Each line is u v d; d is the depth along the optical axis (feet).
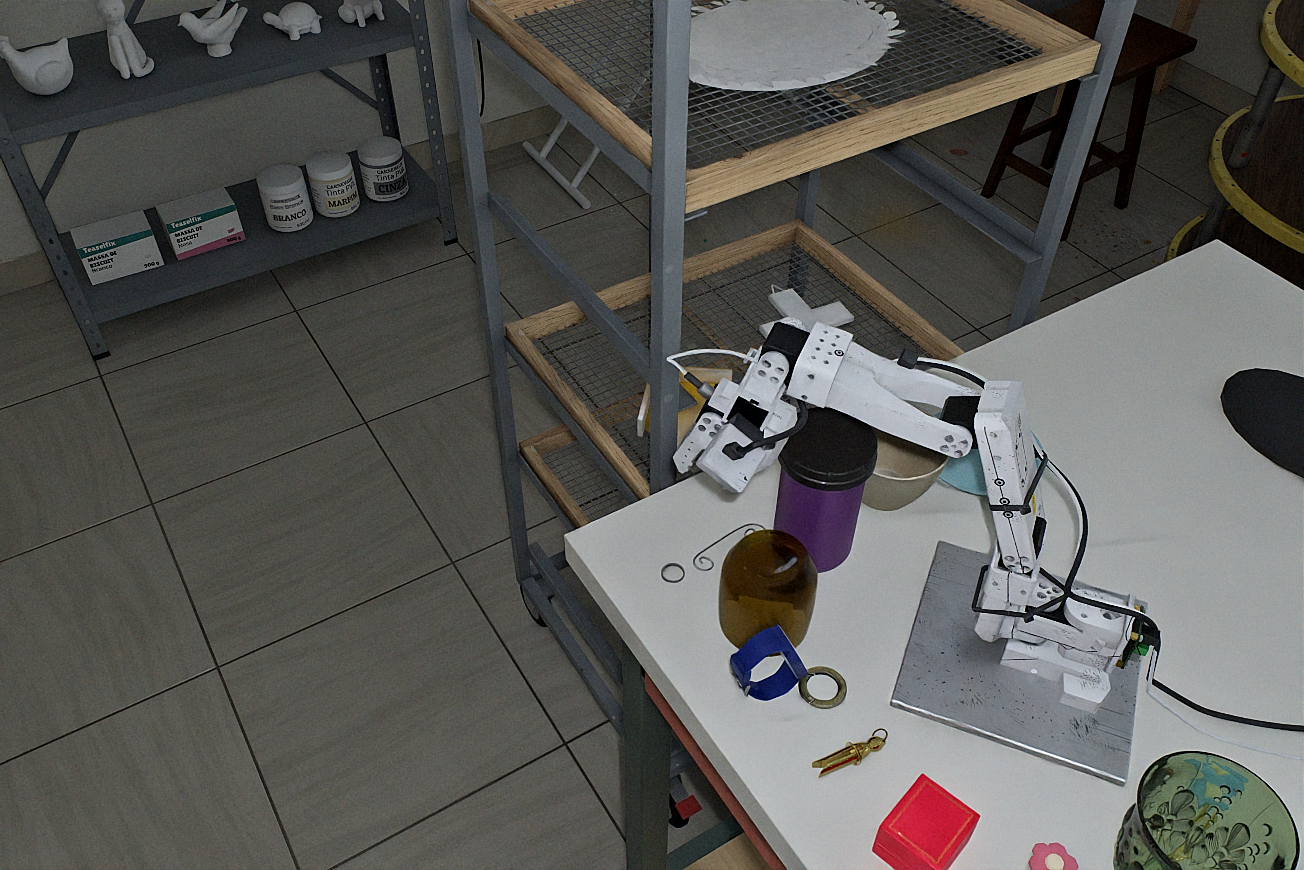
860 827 2.654
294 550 7.036
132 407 7.954
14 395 8.036
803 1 4.078
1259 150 6.271
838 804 2.695
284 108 9.170
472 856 5.637
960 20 12.468
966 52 11.920
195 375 8.199
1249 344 3.926
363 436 7.760
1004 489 2.520
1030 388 3.757
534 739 6.105
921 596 3.138
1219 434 3.605
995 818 2.673
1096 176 9.297
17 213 8.559
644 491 4.338
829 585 3.164
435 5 9.317
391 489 7.408
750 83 3.647
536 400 8.029
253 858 5.626
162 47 7.870
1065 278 9.094
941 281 9.058
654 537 3.286
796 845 2.622
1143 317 4.030
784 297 5.274
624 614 3.089
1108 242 9.455
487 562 6.974
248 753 6.037
